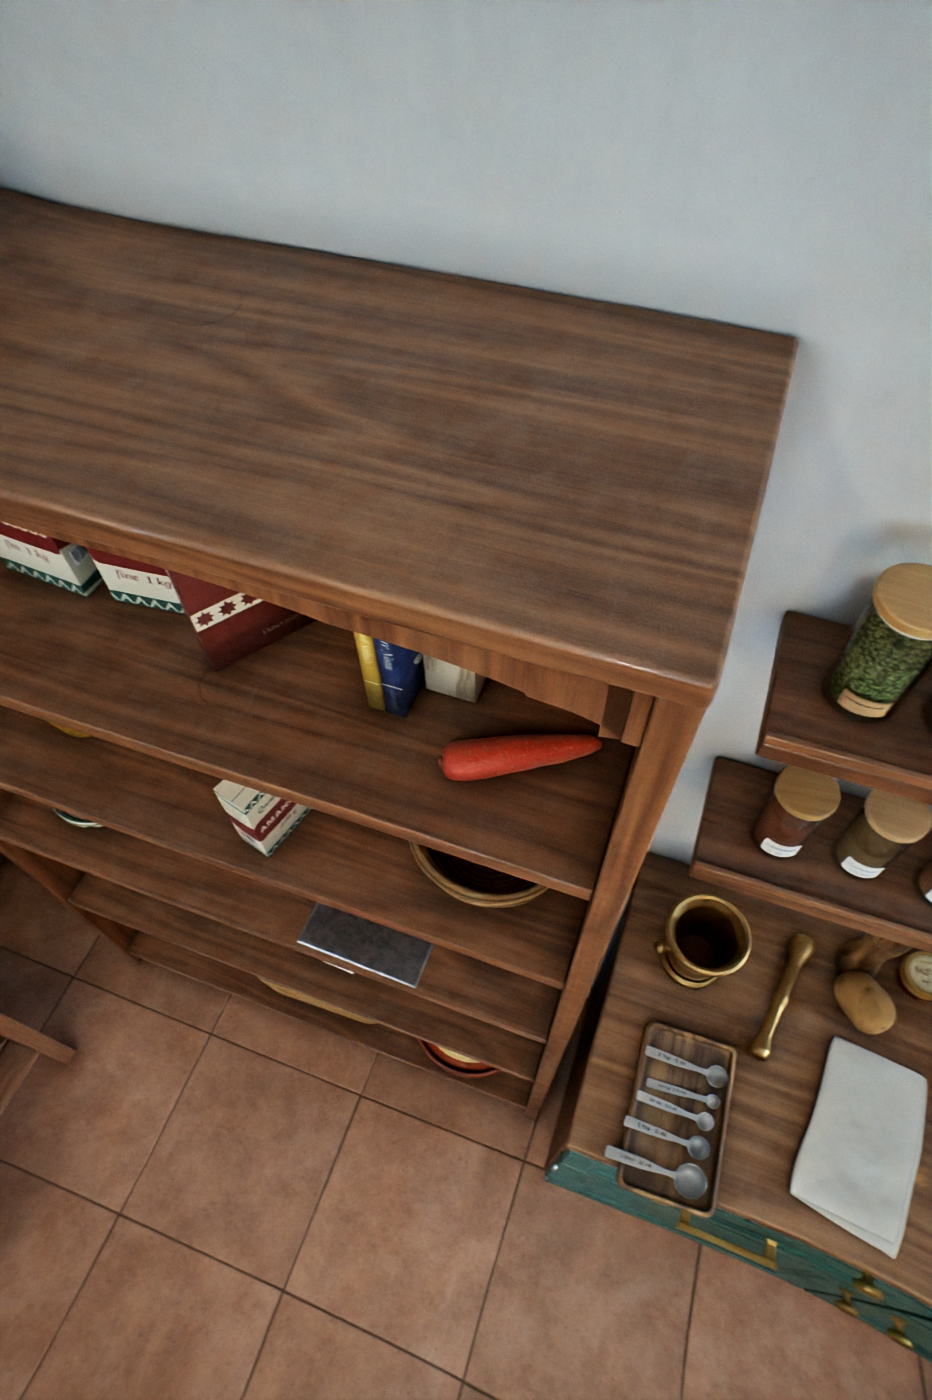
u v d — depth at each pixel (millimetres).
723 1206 1028
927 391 582
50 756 1156
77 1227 1777
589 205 561
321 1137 1865
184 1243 1756
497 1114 1886
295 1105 1904
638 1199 1464
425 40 520
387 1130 1871
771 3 458
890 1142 1053
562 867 731
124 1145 1861
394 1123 1879
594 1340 1653
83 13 592
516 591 449
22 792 1128
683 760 497
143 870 1390
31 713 853
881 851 890
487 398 545
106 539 501
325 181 612
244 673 858
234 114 597
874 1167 1037
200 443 524
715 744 1010
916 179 491
